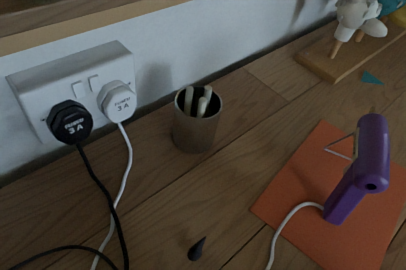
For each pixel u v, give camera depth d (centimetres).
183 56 50.6
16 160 40.4
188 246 36.9
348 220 42.1
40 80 32.0
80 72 33.5
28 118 33.1
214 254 36.7
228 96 55.8
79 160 42.6
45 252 33.7
